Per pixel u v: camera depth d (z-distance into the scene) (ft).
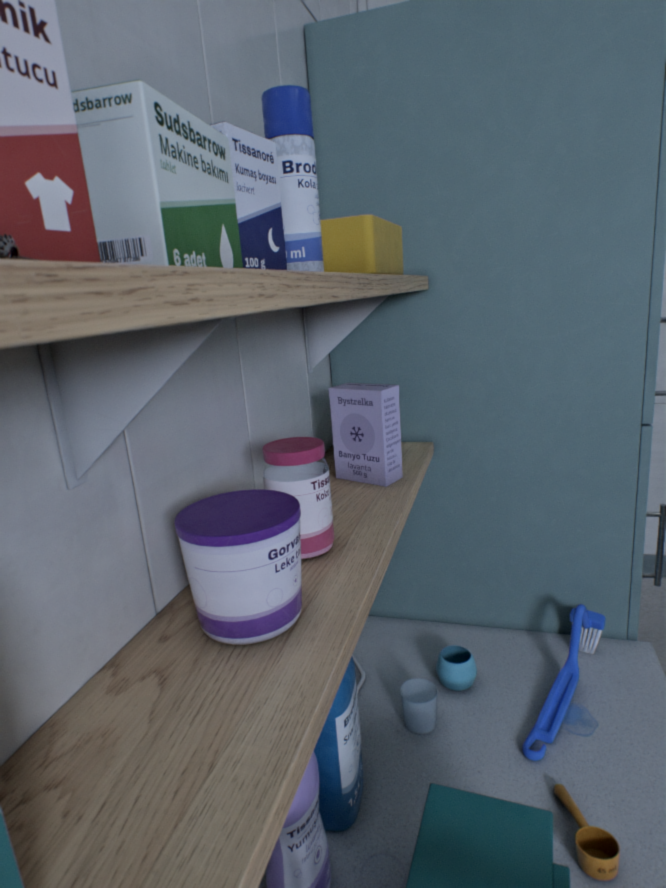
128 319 0.668
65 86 0.898
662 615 4.924
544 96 2.921
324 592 1.878
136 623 1.735
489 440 3.485
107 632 1.608
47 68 0.865
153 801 1.136
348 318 3.113
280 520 1.576
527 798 2.543
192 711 1.378
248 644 1.628
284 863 2.006
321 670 1.490
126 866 1.008
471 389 3.432
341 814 2.415
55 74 0.879
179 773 1.199
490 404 3.424
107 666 1.579
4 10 0.796
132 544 1.716
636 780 2.588
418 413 3.567
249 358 2.503
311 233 2.082
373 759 2.821
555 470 3.420
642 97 2.806
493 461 3.514
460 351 3.390
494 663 3.454
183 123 1.164
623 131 2.866
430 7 2.958
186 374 2.005
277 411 2.813
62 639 1.443
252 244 1.630
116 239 1.094
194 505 1.747
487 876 1.766
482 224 3.167
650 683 3.184
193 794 1.145
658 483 4.639
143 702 1.424
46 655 1.393
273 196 1.729
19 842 1.071
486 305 3.277
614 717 2.963
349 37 3.103
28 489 1.339
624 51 2.777
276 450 2.050
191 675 1.512
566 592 3.608
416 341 3.448
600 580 3.525
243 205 1.580
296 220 2.053
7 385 1.282
